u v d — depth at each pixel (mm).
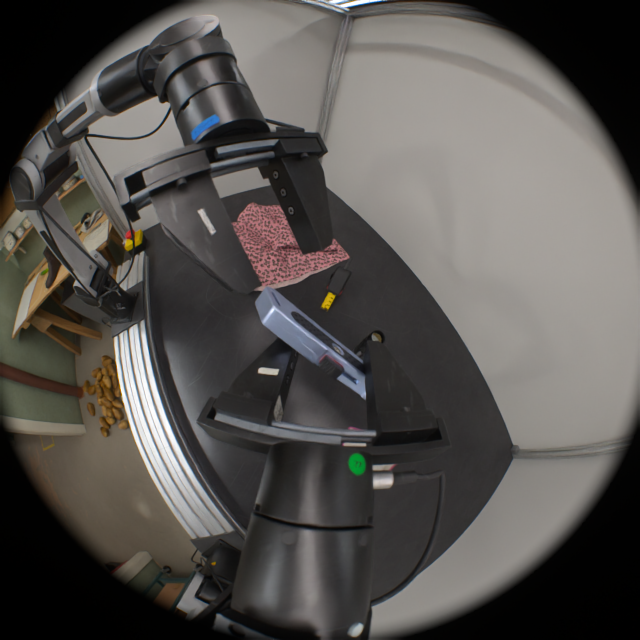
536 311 252
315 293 483
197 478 212
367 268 554
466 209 334
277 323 135
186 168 58
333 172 676
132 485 463
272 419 94
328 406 363
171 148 335
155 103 173
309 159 109
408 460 80
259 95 332
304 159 106
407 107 280
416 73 181
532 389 280
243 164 94
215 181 548
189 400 311
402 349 450
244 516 211
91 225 511
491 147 192
